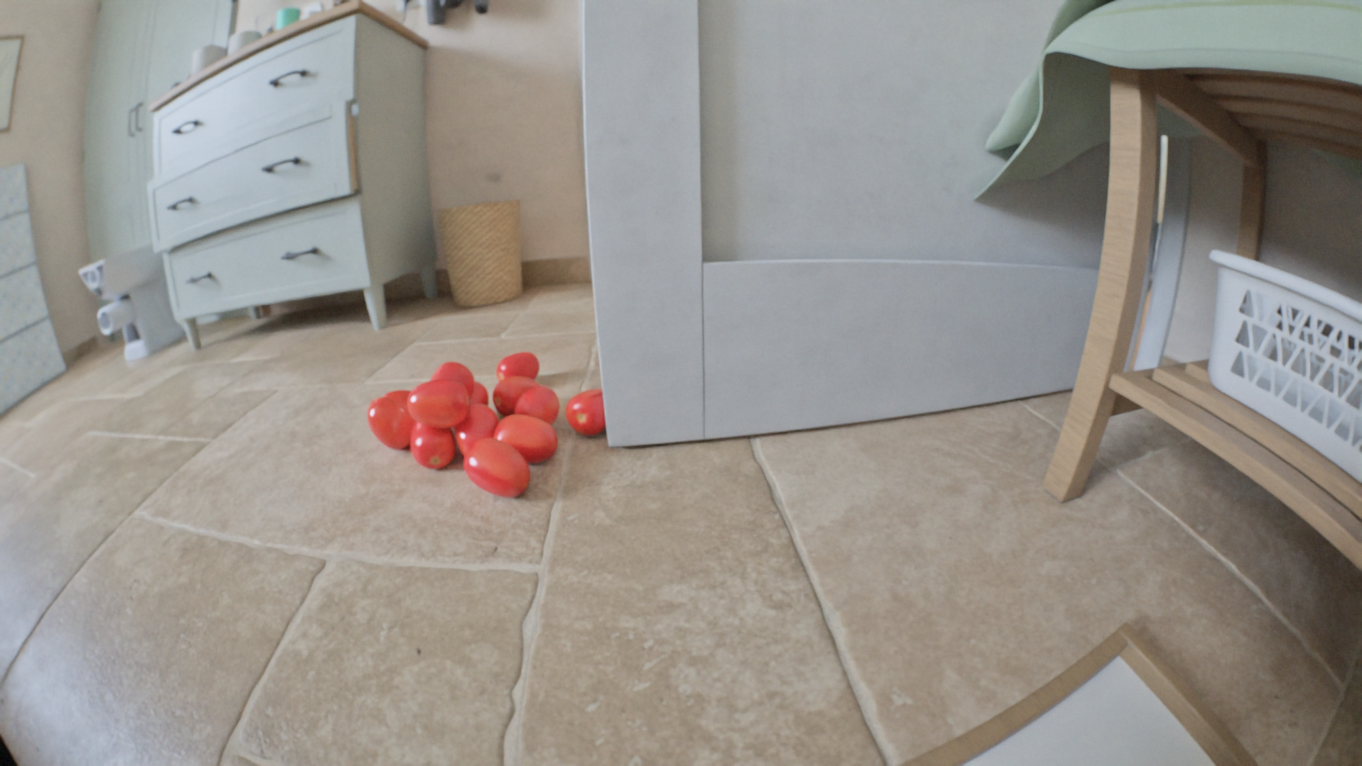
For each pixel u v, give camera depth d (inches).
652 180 15.72
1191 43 5.23
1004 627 9.82
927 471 17.35
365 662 8.81
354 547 12.89
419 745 7.02
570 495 16.66
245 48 24.31
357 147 32.20
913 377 20.48
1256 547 8.35
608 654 10.26
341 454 18.42
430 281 50.32
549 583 12.50
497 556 13.43
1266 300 9.90
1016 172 17.29
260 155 28.56
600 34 13.49
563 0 42.60
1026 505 14.53
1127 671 6.88
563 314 41.04
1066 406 21.66
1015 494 15.24
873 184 17.45
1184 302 18.77
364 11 27.38
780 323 18.46
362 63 29.86
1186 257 18.15
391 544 13.34
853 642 10.33
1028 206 18.80
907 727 7.75
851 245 18.27
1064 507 14.00
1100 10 8.08
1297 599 5.11
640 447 19.92
